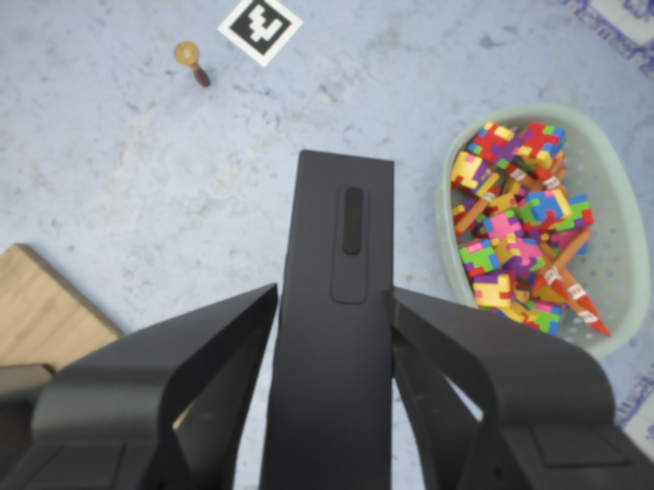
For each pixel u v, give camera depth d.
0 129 0.383
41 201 0.379
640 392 0.373
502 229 0.320
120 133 0.386
